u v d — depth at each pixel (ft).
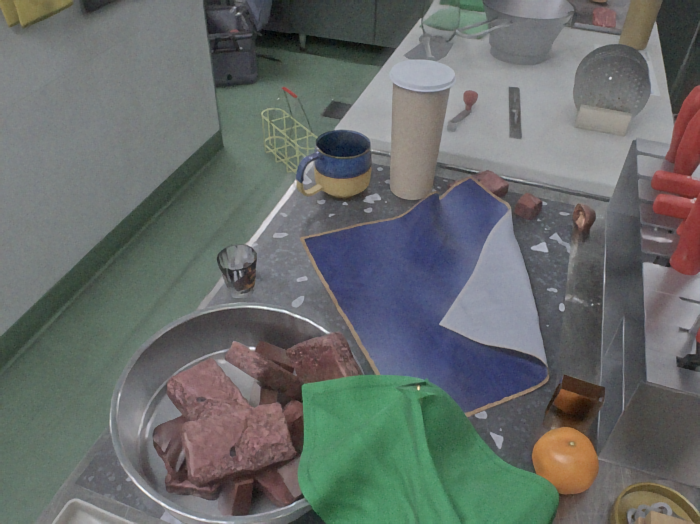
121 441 1.566
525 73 4.141
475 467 1.626
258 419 1.631
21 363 5.775
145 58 6.696
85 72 5.851
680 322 1.760
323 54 11.794
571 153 3.318
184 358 1.965
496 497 1.477
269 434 1.618
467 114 3.641
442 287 2.448
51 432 5.202
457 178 3.091
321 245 2.637
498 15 4.028
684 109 2.323
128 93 6.565
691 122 2.163
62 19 5.396
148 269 6.863
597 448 1.894
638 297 2.429
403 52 4.369
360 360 2.156
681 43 9.219
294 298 2.389
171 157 7.699
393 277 2.480
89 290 6.577
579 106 3.526
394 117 2.687
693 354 1.625
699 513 1.681
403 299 2.390
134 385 1.762
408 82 2.501
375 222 2.772
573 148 3.361
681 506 1.735
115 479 1.779
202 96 8.057
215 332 1.987
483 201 2.827
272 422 1.641
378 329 2.258
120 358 5.860
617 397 2.045
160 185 7.600
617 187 2.793
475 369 2.127
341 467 1.512
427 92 2.516
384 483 1.558
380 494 1.567
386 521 1.545
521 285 2.397
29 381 5.614
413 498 1.482
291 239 2.673
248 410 1.631
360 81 10.865
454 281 2.479
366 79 10.937
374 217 2.811
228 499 1.604
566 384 1.887
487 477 1.598
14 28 4.919
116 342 6.016
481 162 3.258
